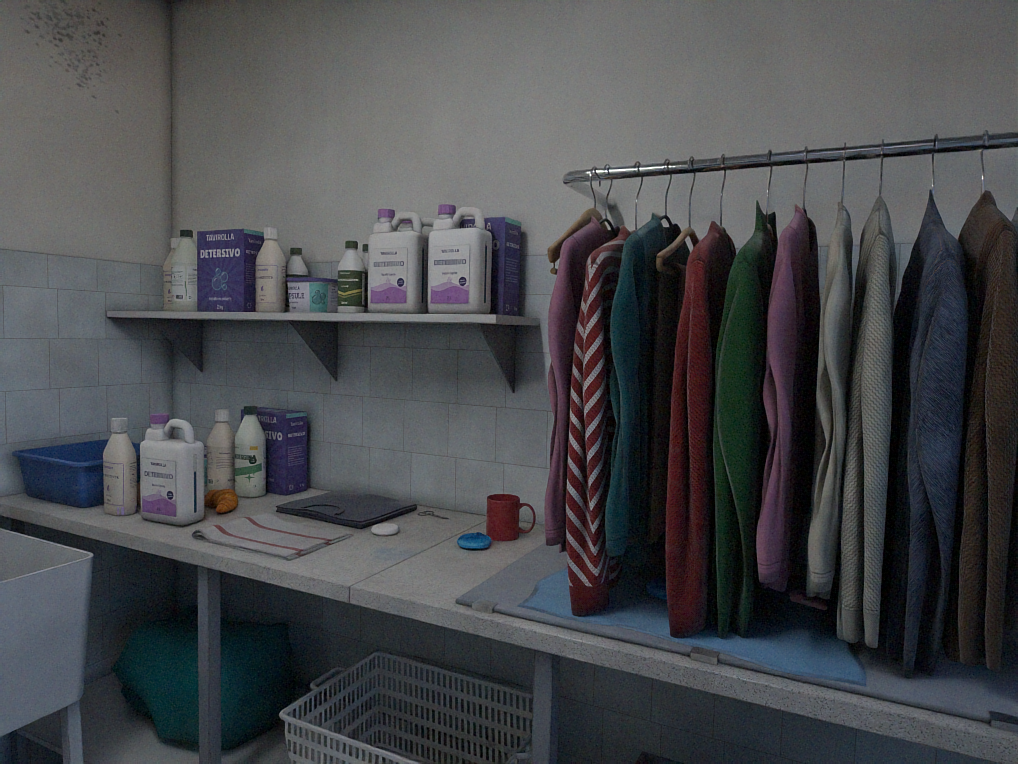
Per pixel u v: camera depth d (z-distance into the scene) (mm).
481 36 1831
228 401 2314
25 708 1488
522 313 1808
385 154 1987
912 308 1264
